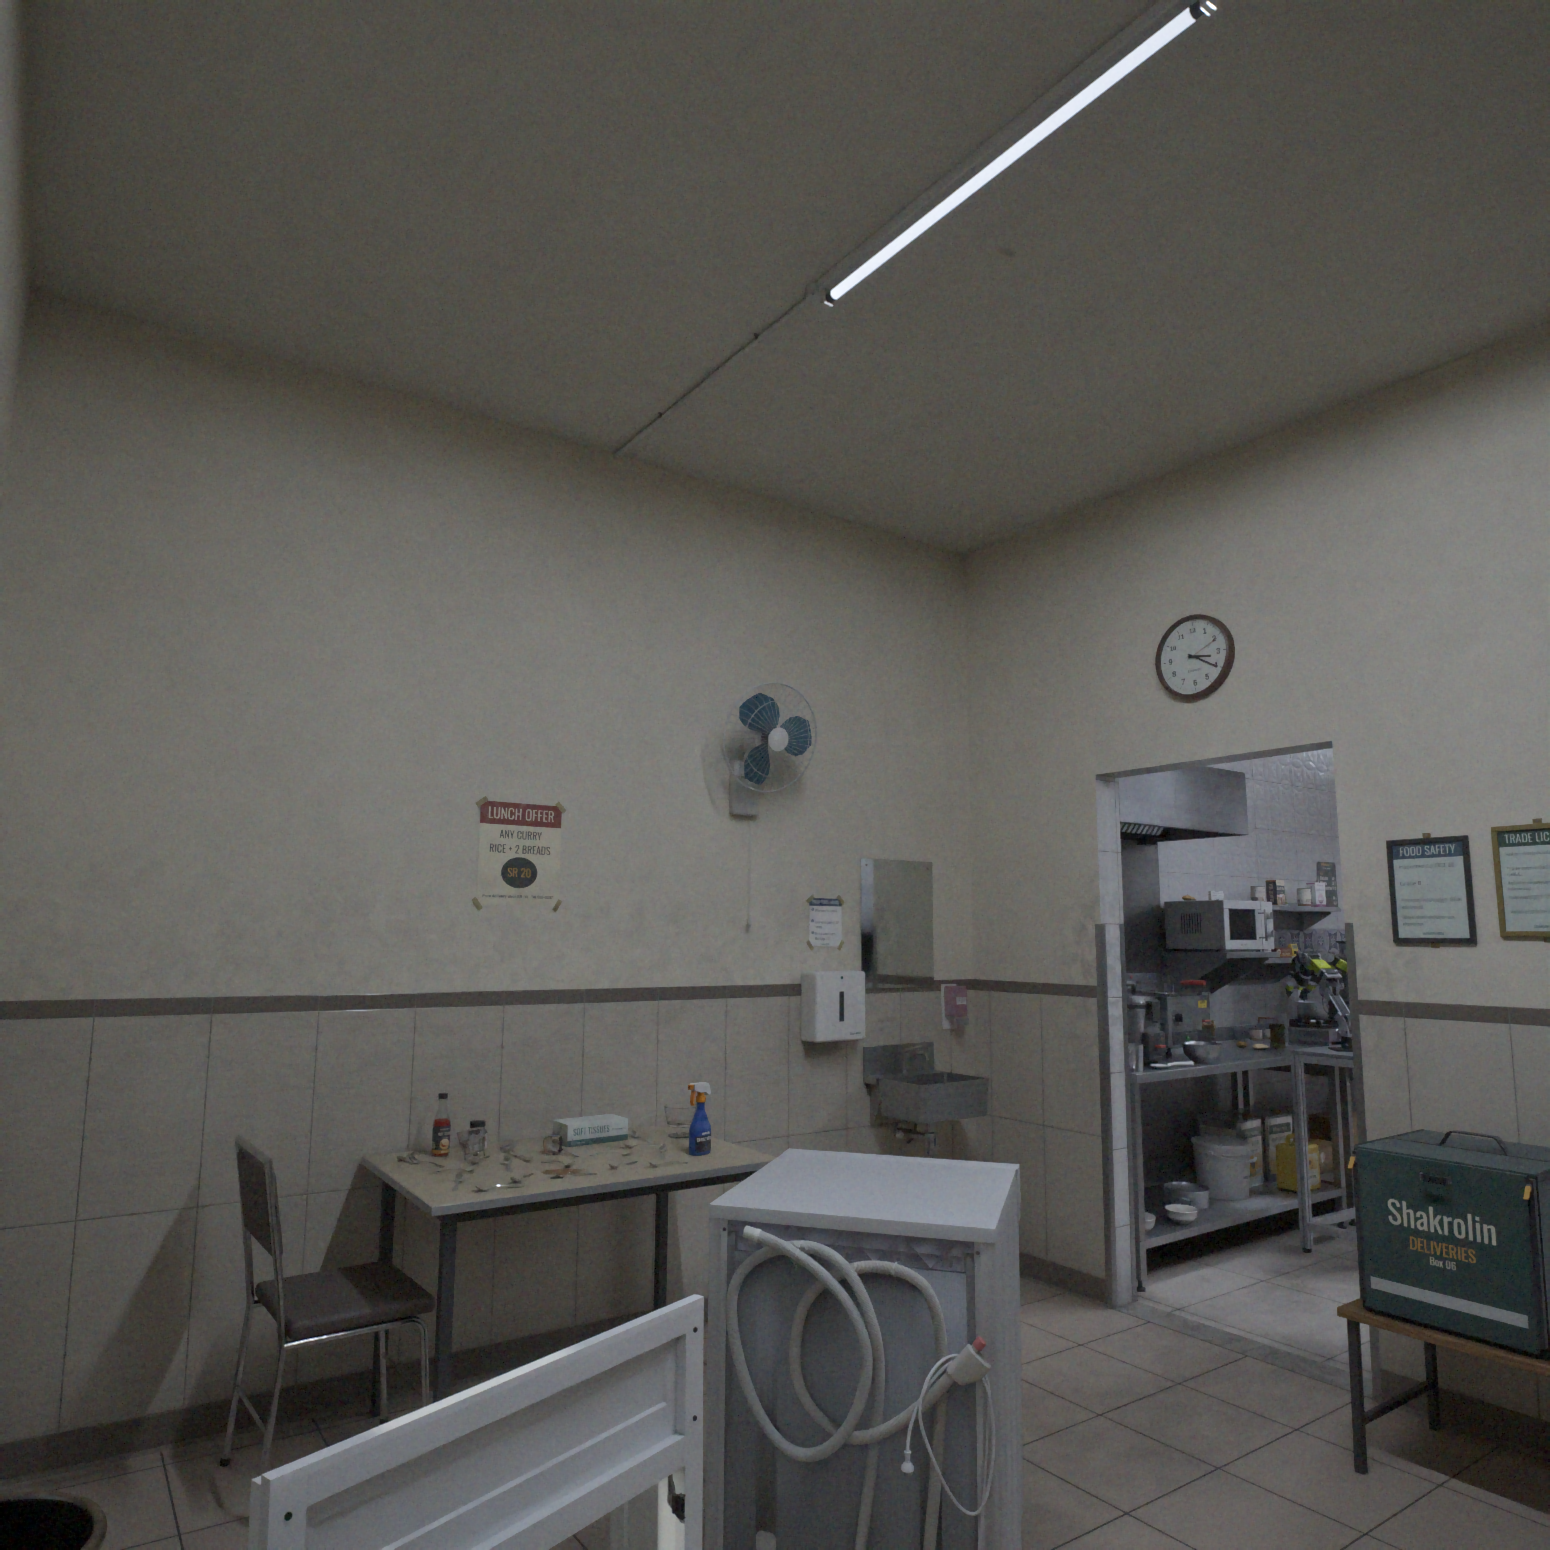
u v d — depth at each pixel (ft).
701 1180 10.461
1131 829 18.183
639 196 8.698
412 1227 10.964
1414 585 11.167
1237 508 12.993
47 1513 5.683
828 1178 8.208
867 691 15.420
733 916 13.661
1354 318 10.298
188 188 8.593
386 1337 10.389
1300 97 7.558
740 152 8.191
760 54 7.256
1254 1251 15.878
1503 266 9.438
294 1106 10.462
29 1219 9.137
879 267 9.615
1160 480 13.973
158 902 9.995
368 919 11.078
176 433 10.550
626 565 13.357
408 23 7.006
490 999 11.721
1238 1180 16.401
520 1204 9.402
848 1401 6.948
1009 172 8.378
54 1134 9.315
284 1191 10.319
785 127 7.928
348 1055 10.807
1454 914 10.538
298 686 10.947
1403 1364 10.543
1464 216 8.786
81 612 9.903
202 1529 8.223
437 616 11.882
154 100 7.656
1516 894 10.098
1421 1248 9.023
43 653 9.691
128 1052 9.713
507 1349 11.370
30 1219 9.141
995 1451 6.637
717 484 14.313
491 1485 4.410
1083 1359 11.806
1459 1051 10.405
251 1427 9.903
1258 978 20.297
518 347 10.989
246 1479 9.004
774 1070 13.745
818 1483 6.932
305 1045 10.586
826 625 15.121
